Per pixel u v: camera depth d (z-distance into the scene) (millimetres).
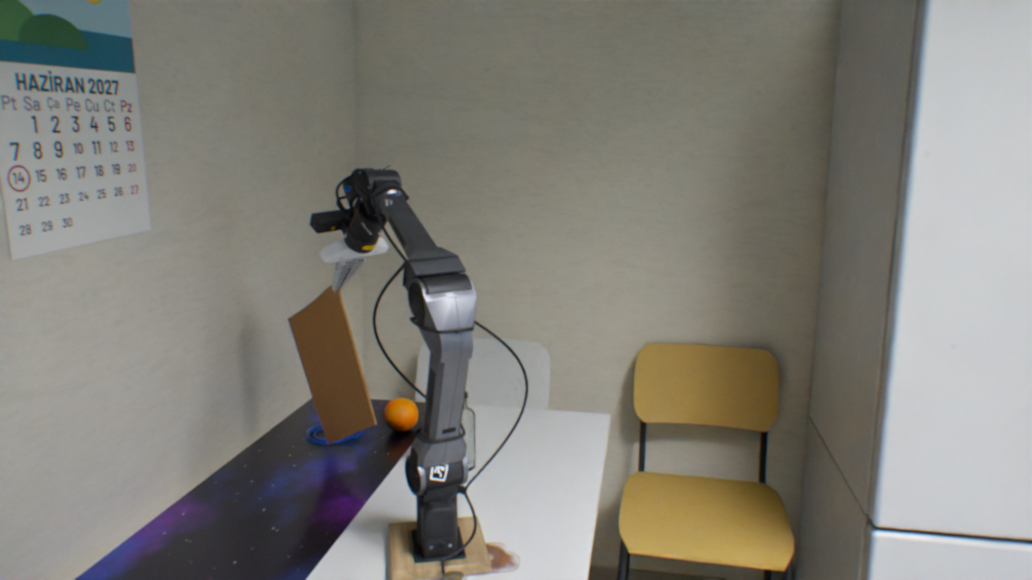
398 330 2349
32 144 1070
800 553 2170
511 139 2179
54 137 1109
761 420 2095
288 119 1825
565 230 2199
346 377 1495
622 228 2169
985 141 1350
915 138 1371
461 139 2205
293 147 1856
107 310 1236
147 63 1310
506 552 1221
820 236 2076
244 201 1641
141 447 1333
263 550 1220
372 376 2393
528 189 2197
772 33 2006
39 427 1105
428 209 2261
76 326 1170
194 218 1463
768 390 2100
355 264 1428
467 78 2170
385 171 1275
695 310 2174
